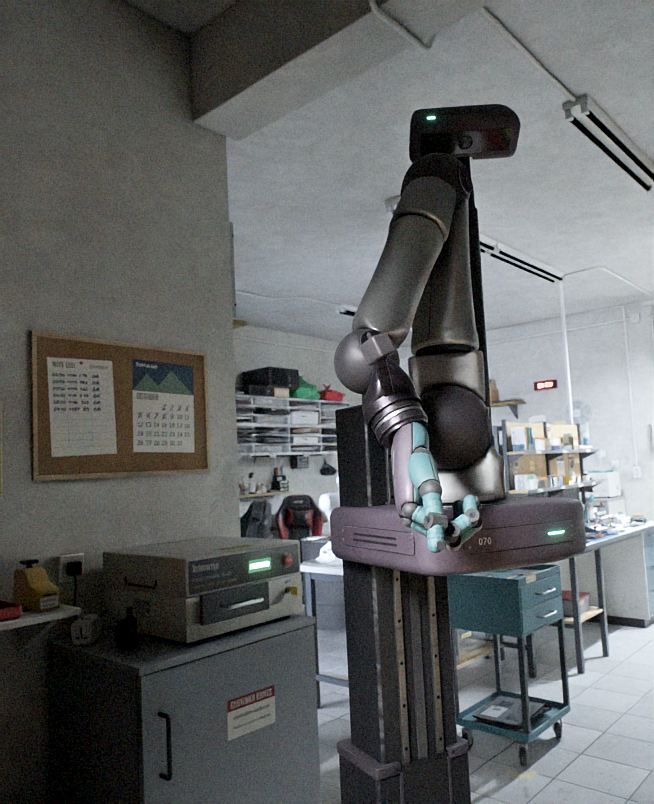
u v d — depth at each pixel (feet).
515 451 15.981
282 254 16.353
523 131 10.795
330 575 12.139
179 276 7.639
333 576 12.091
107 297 6.924
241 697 5.807
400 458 2.255
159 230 7.488
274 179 12.130
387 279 2.660
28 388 6.221
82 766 5.631
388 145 11.049
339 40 6.581
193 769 5.380
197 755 5.420
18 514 6.050
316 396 24.557
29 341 6.268
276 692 6.115
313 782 6.363
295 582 6.605
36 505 6.179
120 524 6.803
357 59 6.901
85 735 5.612
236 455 8.036
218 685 5.637
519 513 2.757
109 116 7.135
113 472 6.767
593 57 8.883
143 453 7.044
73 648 5.777
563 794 8.755
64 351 6.487
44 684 6.088
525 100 9.866
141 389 7.093
